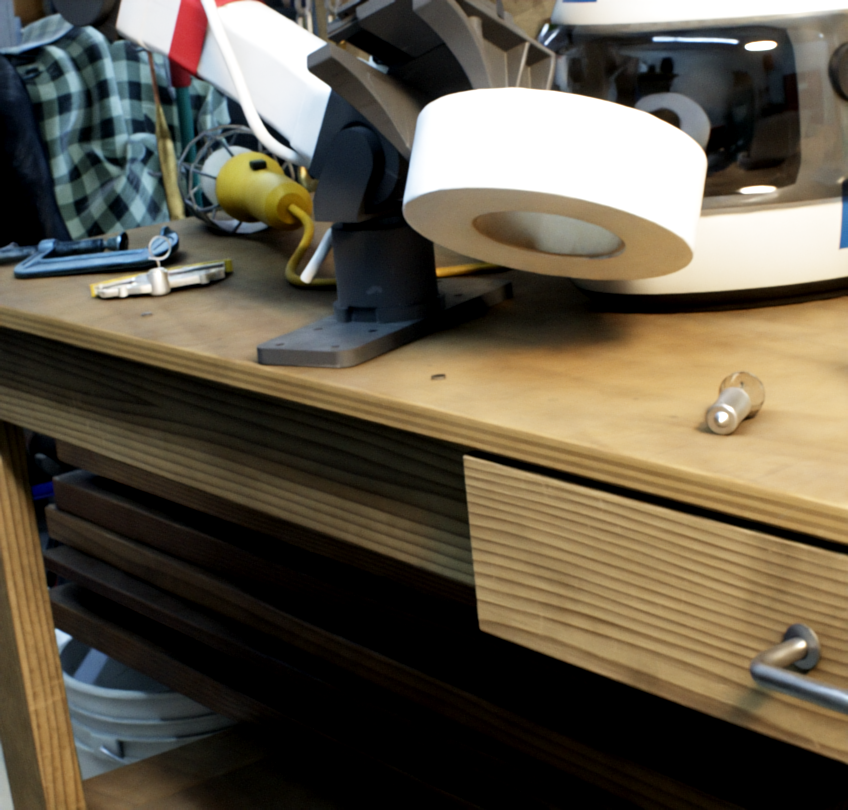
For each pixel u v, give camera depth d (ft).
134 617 6.937
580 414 3.181
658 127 3.188
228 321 4.231
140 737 6.927
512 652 5.116
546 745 4.934
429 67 3.575
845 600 2.632
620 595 3.035
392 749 5.620
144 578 6.711
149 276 4.604
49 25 12.867
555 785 4.872
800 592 2.702
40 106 12.248
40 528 13.122
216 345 3.997
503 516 3.240
